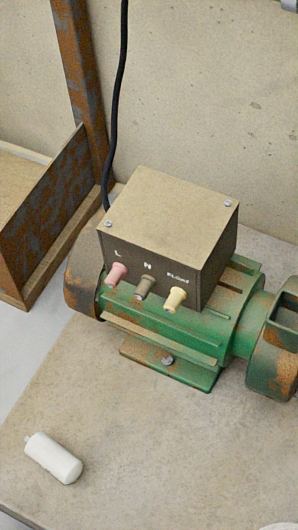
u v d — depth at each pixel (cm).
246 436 71.6
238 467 69.8
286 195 88.7
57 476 68.5
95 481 70.0
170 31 75.1
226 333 65.8
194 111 84.3
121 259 63.5
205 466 70.1
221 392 74.4
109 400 74.7
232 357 72.1
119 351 76.6
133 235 60.4
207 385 73.6
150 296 68.1
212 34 72.5
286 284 65.8
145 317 69.2
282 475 69.0
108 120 94.1
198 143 89.0
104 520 67.7
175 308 61.9
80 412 74.2
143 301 68.5
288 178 85.8
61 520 68.0
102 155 97.3
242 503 67.8
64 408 74.5
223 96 79.7
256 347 64.0
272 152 83.4
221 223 60.5
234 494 68.3
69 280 70.4
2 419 86.9
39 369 77.2
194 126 86.6
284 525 58.2
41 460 69.1
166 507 68.1
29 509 68.7
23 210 85.7
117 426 73.1
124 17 63.2
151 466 70.5
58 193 92.6
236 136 84.3
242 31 70.1
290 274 81.5
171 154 93.6
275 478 68.9
